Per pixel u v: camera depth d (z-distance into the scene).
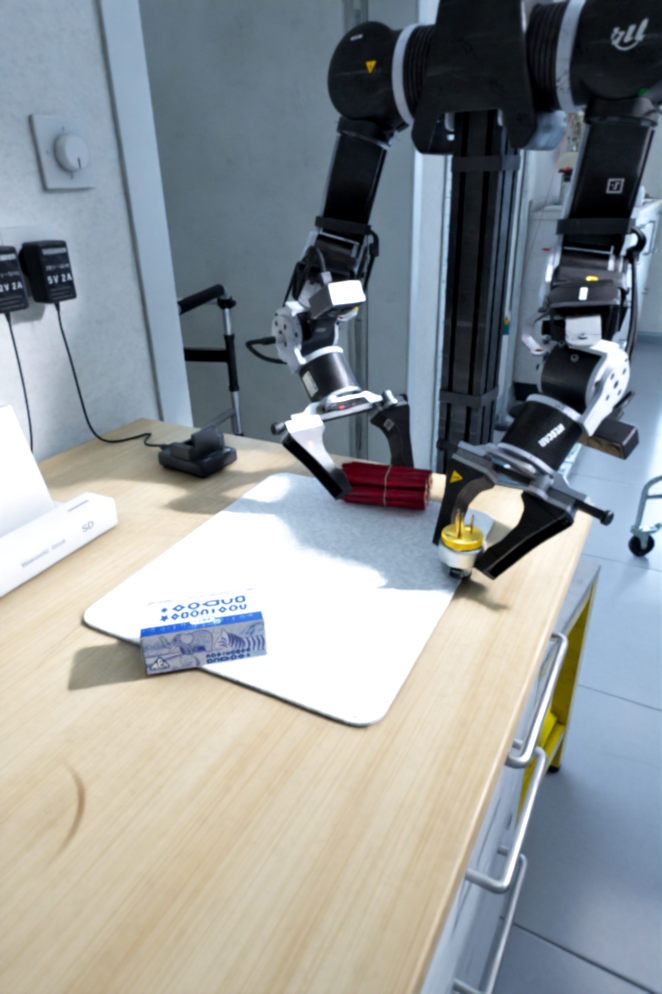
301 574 0.566
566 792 1.202
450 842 0.339
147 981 0.284
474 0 0.654
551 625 0.509
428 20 1.625
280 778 0.378
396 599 0.529
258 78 1.802
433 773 0.378
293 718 0.420
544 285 0.682
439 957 0.508
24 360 0.808
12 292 0.720
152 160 0.914
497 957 0.643
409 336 1.905
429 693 0.437
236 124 1.890
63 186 0.799
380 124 0.810
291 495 0.709
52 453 0.873
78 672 0.465
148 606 0.472
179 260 2.194
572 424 0.533
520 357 3.177
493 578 0.543
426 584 0.547
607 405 0.543
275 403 2.240
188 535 0.635
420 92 0.730
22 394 0.815
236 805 0.362
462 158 0.742
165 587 0.554
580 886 1.044
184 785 0.375
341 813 0.356
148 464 0.808
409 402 2.008
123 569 0.588
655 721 1.350
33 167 0.768
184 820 0.355
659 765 1.251
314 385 0.684
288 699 0.432
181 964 0.289
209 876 0.326
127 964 0.290
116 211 0.888
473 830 0.346
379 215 1.803
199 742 0.404
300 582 0.555
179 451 0.765
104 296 0.898
